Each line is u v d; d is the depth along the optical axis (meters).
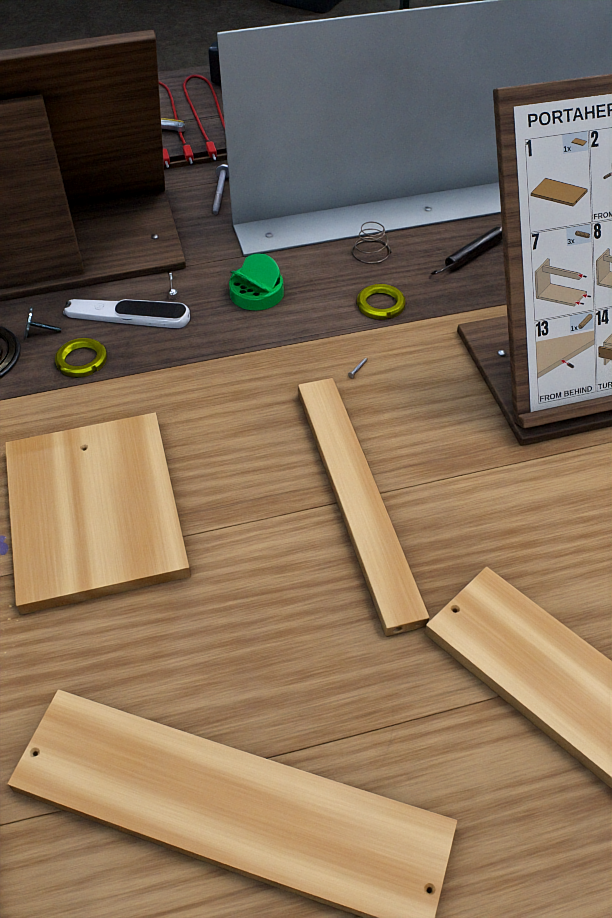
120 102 0.976
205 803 0.673
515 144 0.820
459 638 0.763
